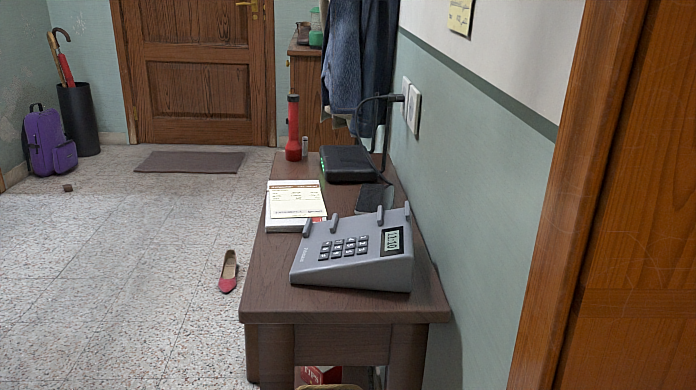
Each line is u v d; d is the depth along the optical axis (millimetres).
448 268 803
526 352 476
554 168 424
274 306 722
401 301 744
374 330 782
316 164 1266
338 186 1140
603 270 395
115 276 2228
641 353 429
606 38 352
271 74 3717
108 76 3679
